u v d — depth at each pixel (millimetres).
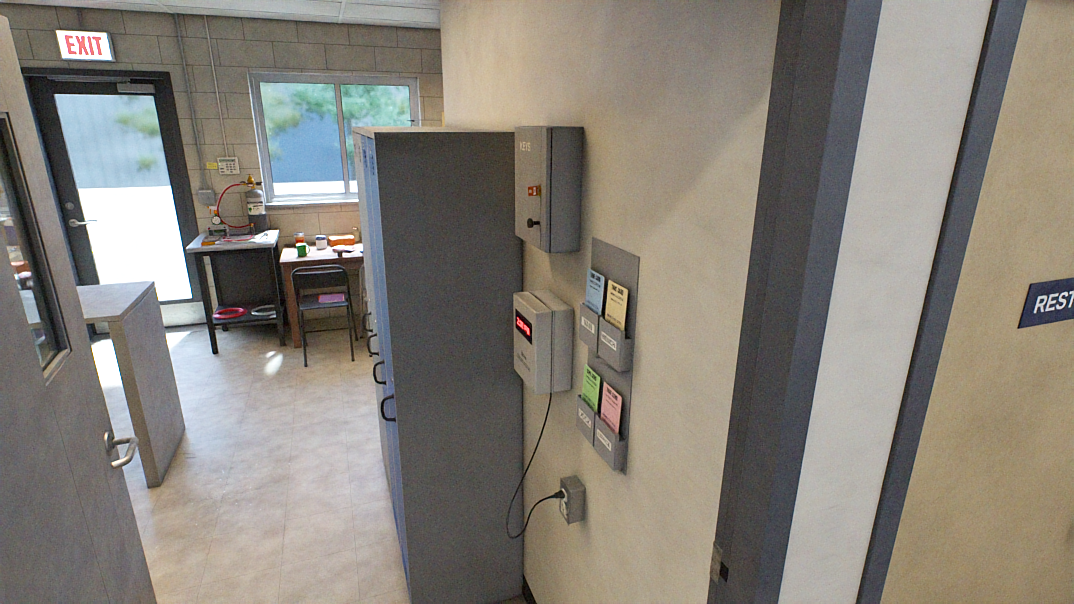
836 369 748
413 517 1986
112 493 1479
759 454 776
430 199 1686
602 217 1281
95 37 4181
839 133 625
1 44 1192
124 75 4339
